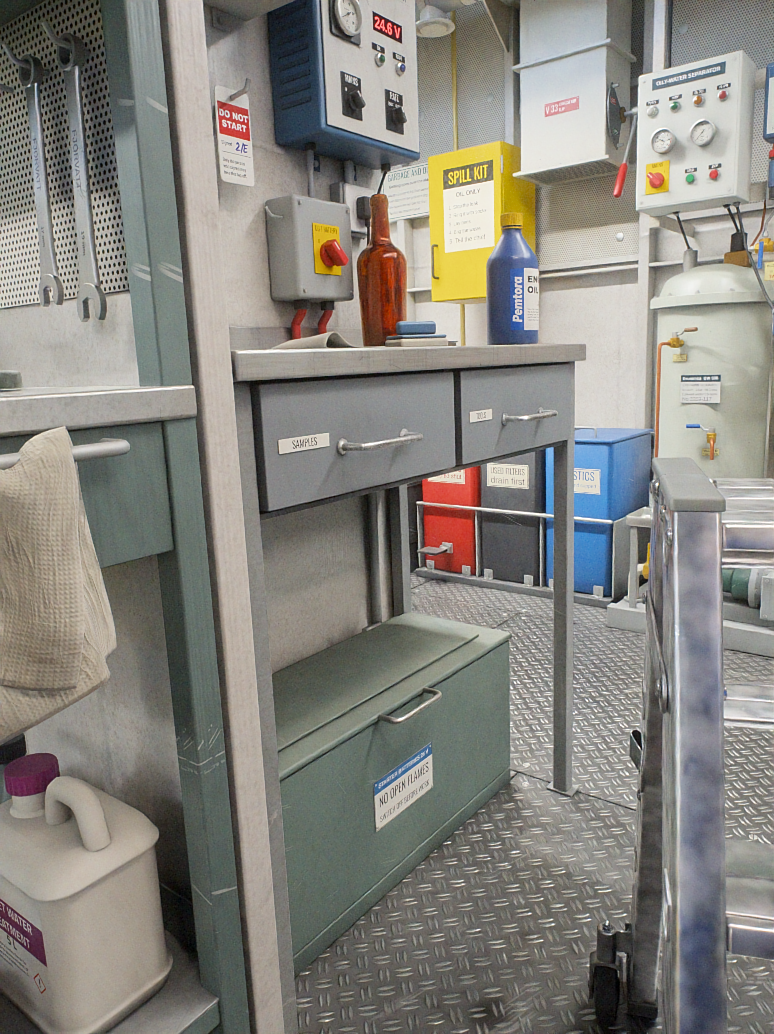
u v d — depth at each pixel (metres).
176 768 0.860
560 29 2.629
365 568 1.653
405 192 3.367
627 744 1.727
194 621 0.735
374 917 1.222
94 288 0.716
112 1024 0.771
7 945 0.784
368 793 1.206
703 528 0.491
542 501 2.779
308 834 1.101
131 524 0.675
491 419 1.163
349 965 1.127
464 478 2.930
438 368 1.022
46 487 0.539
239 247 1.305
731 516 0.519
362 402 0.921
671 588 0.500
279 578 1.451
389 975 1.106
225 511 0.753
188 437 0.710
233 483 0.758
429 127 3.291
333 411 0.881
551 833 1.418
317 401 0.859
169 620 0.740
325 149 1.388
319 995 1.076
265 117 1.325
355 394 0.909
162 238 0.670
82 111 0.696
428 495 3.048
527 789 1.564
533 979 1.089
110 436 0.651
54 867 0.729
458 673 1.390
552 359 1.279
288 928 0.911
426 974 1.105
